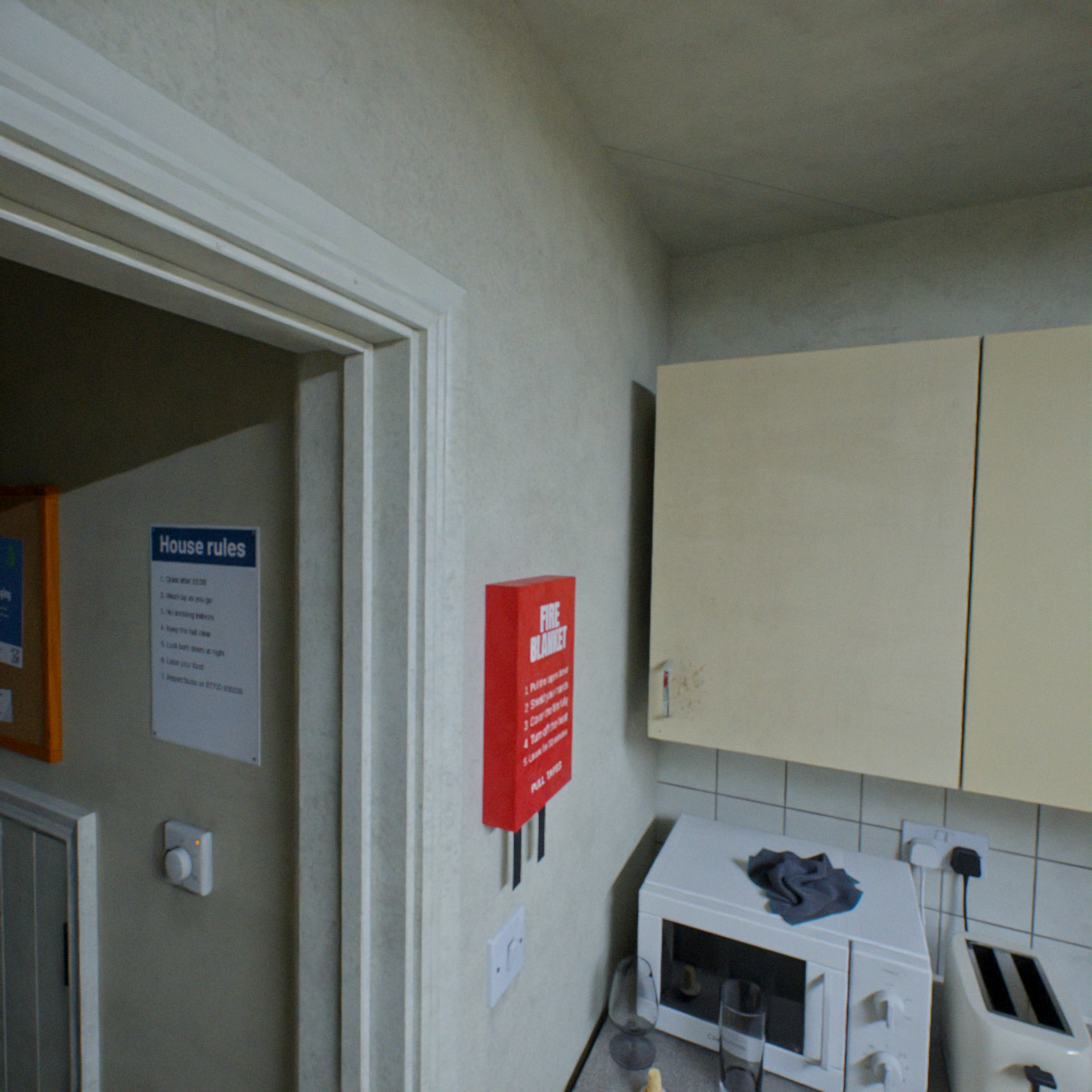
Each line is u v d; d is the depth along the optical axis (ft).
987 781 3.051
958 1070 3.101
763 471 3.459
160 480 2.780
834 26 2.502
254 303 1.573
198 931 2.765
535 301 2.669
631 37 2.577
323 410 2.083
